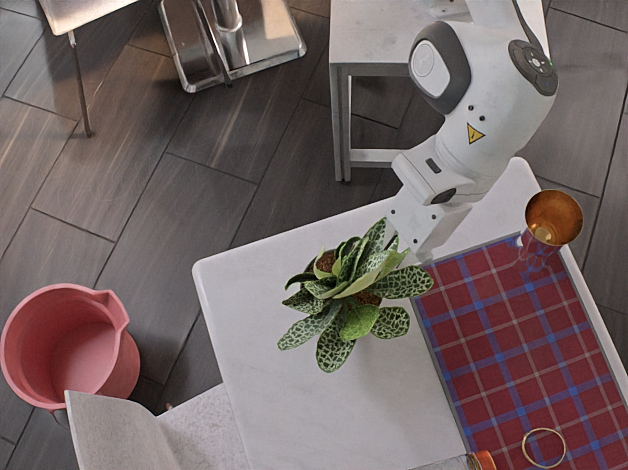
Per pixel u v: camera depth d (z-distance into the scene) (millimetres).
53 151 2113
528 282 1089
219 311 1102
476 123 754
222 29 2205
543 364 1039
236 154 2074
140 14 2296
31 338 1732
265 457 1013
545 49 1468
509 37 823
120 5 1740
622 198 1959
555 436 997
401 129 2078
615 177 1985
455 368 1045
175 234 1987
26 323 1703
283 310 1098
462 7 1508
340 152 1848
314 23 2242
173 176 2057
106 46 2254
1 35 2304
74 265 1966
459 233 1131
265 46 2182
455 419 1016
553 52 2159
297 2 2278
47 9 1696
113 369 1588
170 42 2222
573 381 1026
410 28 1503
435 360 1051
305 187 2021
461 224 1137
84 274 1954
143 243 1981
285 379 1056
